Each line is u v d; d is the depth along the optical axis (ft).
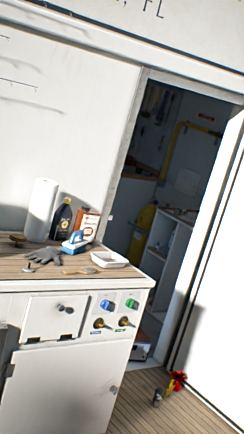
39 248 8.189
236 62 10.260
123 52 8.606
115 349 8.258
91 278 7.637
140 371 11.712
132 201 17.178
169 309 12.137
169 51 9.252
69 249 8.283
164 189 17.255
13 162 8.278
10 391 7.330
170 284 14.762
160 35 9.034
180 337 11.742
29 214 8.319
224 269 10.936
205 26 9.539
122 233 17.412
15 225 8.693
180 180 16.733
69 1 7.895
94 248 8.901
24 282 6.911
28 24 7.554
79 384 8.069
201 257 11.618
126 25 8.587
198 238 11.608
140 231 16.712
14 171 8.342
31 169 8.502
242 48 10.236
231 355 10.692
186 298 11.814
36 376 7.509
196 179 16.242
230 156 11.083
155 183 17.478
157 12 8.854
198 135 16.294
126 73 8.900
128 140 9.361
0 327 6.796
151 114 17.810
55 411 7.975
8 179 8.331
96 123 8.904
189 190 16.430
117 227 17.197
